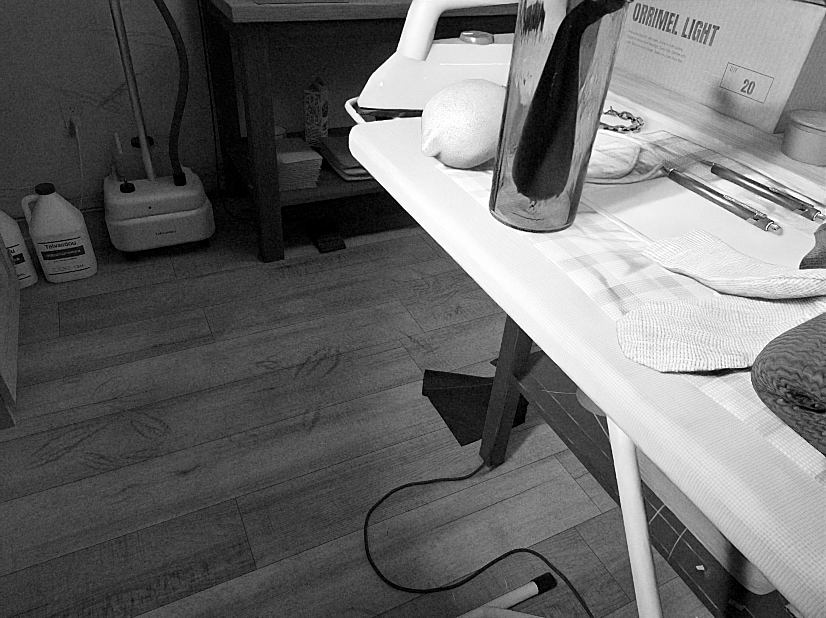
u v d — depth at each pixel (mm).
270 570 1166
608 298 390
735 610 851
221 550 1192
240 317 1791
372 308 1871
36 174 2129
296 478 1342
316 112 2229
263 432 1442
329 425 1473
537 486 1368
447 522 1277
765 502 270
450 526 1270
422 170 539
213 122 2097
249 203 2375
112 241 1930
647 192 527
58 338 1663
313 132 2277
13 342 1496
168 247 2076
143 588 1121
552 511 1317
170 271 1960
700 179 558
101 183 2230
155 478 1317
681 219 489
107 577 1133
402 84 684
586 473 1407
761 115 687
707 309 375
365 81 2475
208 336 1712
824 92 674
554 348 372
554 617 1129
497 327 1835
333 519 1265
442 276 2044
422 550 1221
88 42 1974
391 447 1431
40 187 1753
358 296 1917
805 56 630
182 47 1804
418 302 1913
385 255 2128
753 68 684
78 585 1118
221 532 1224
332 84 2420
